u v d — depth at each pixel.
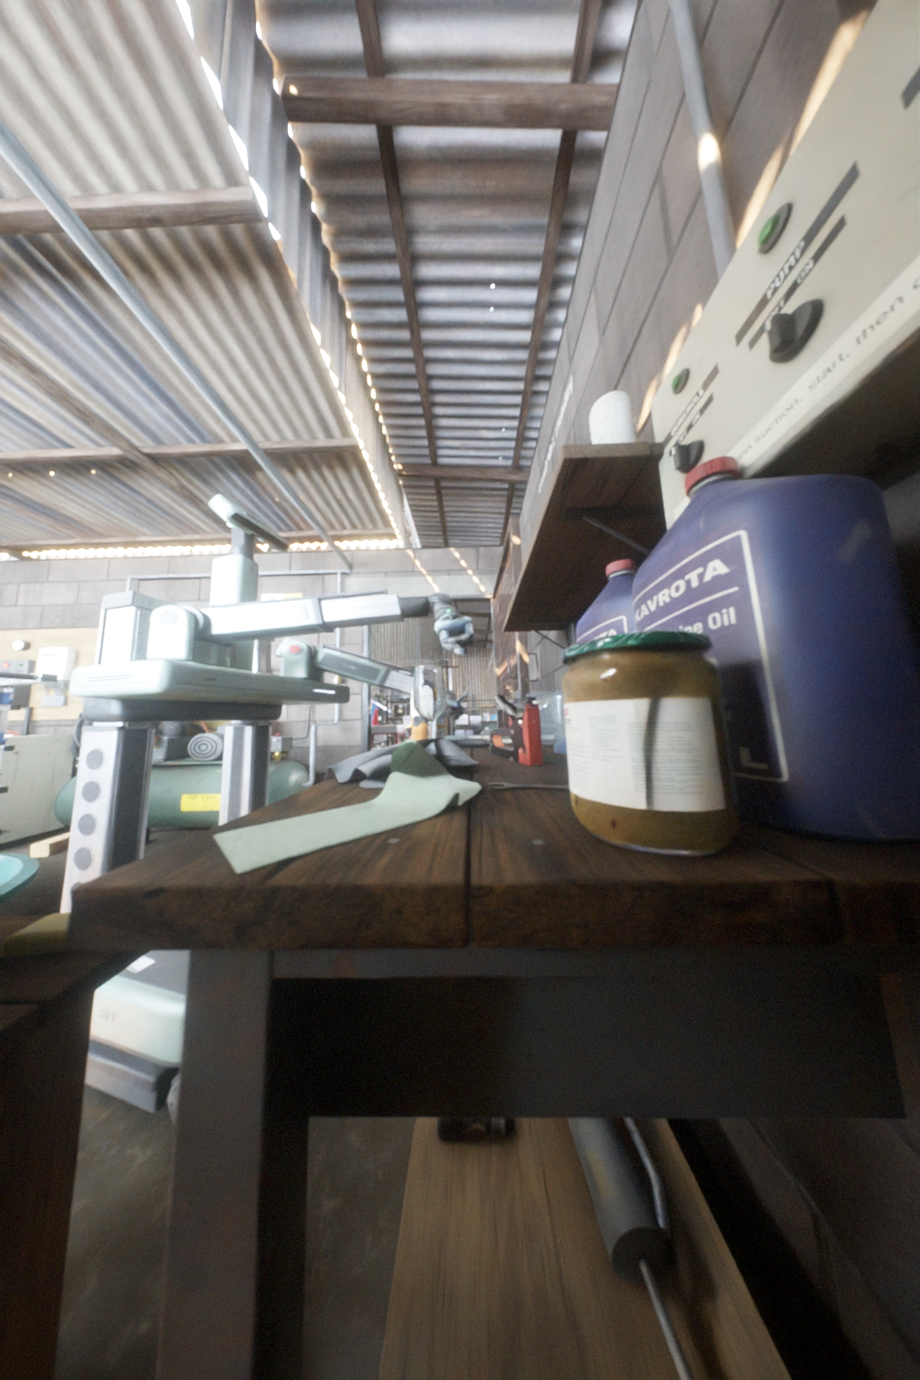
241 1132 0.153
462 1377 0.275
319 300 1.167
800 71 0.318
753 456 0.268
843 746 0.175
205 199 0.818
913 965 0.156
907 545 0.255
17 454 1.583
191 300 1.050
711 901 0.136
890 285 0.180
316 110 0.922
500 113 0.908
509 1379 0.273
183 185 0.829
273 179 0.914
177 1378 0.141
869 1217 0.298
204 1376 0.141
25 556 2.476
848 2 0.281
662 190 0.542
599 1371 0.276
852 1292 0.315
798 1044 0.198
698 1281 0.319
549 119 0.912
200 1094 0.156
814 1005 0.201
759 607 0.200
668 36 0.505
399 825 0.213
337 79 0.906
